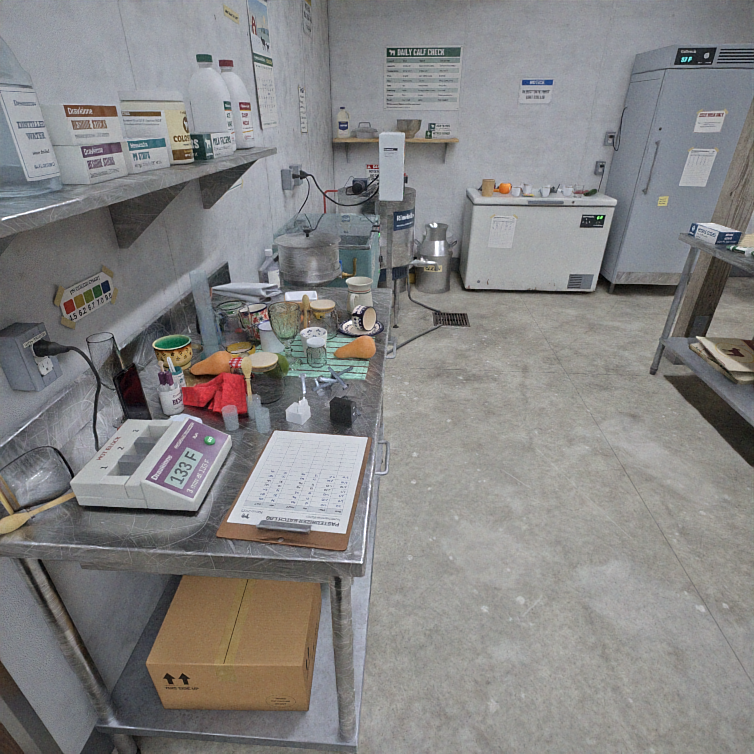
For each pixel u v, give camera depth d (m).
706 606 1.664
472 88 4.327
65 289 1.042
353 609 1.408
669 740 1.305
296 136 3.143
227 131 1.442
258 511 0.850
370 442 1.030
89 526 0.824
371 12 4.100
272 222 2.642
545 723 1.341
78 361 1.097
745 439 2.510
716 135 3.737
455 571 1.786
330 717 1.157
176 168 1.052
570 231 4.192
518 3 4.005
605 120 4.383
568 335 3.681
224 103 1.408
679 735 1.316
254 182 2.315
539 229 4.201
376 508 1.768
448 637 1.561
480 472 2.277
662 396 2.890
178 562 0.788
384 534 1.942
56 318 1.023
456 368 3.204
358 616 1.389
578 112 4.365
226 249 1.982
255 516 0.839
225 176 1.672
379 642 1.546
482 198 4.104
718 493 2.153
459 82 4.306
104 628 1.230
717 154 3.801
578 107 4.346
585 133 4.445
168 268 1.500
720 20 3.973
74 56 1.051
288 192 2.982
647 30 4.038
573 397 2.879
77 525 0.826
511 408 2.771
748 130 2.619
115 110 0.872
